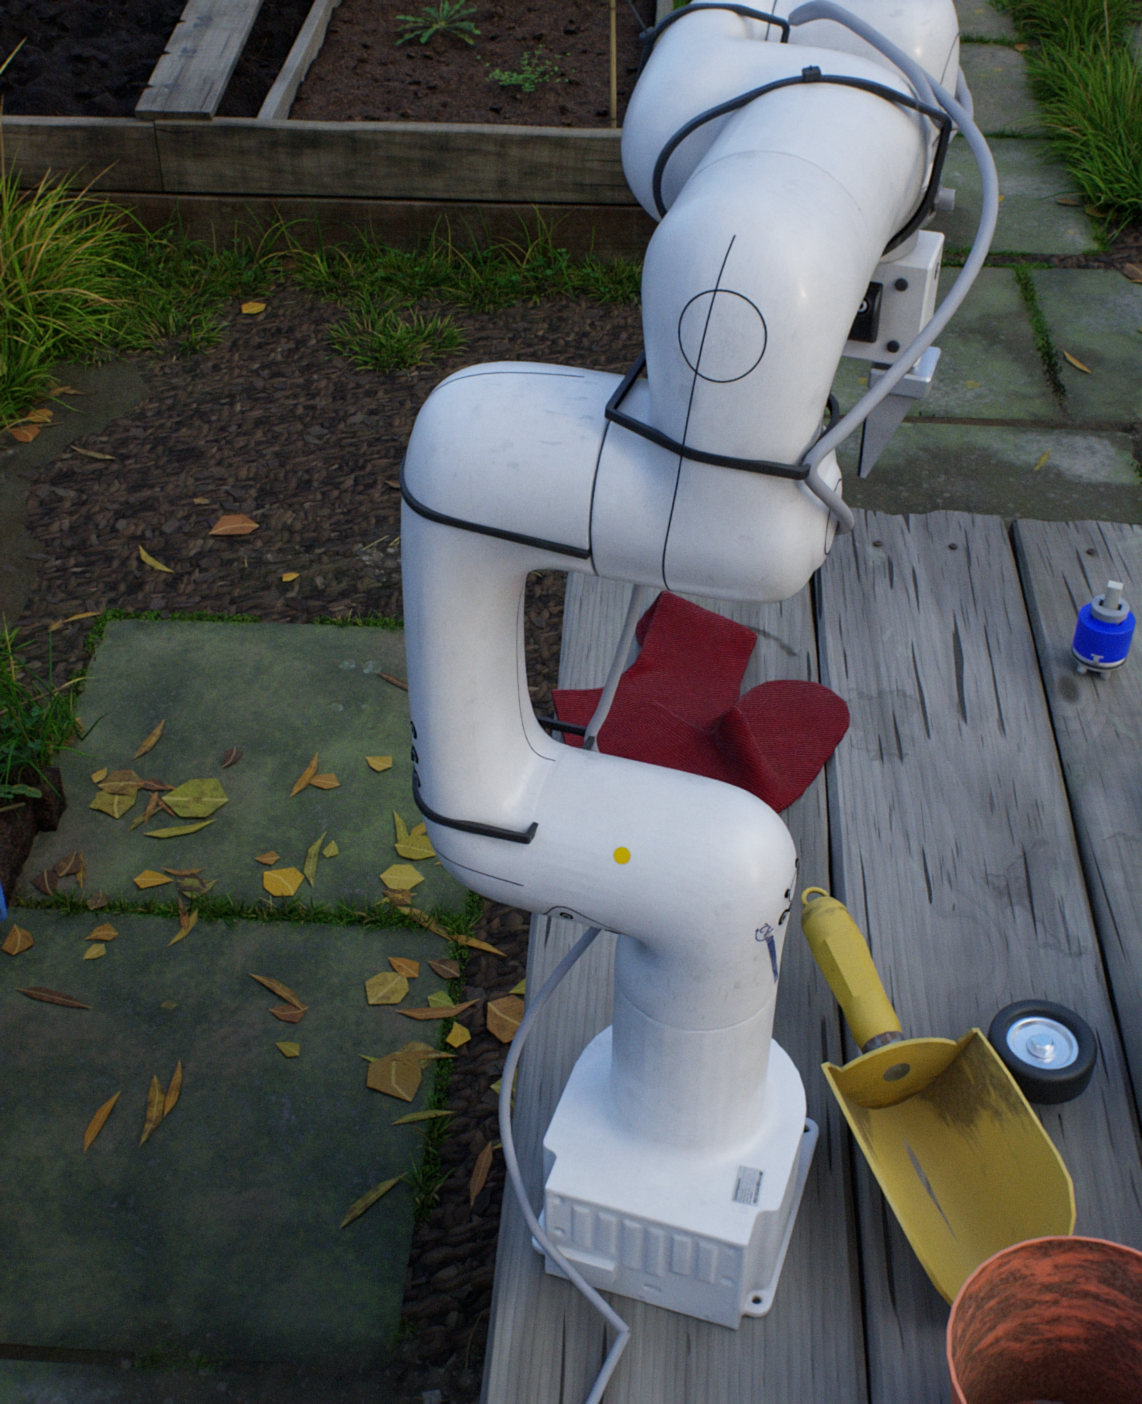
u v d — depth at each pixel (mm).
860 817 1221
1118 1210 982
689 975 830
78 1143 2017
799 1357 915
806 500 673
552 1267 946
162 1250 1911
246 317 3515
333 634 2732
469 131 3514
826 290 627
